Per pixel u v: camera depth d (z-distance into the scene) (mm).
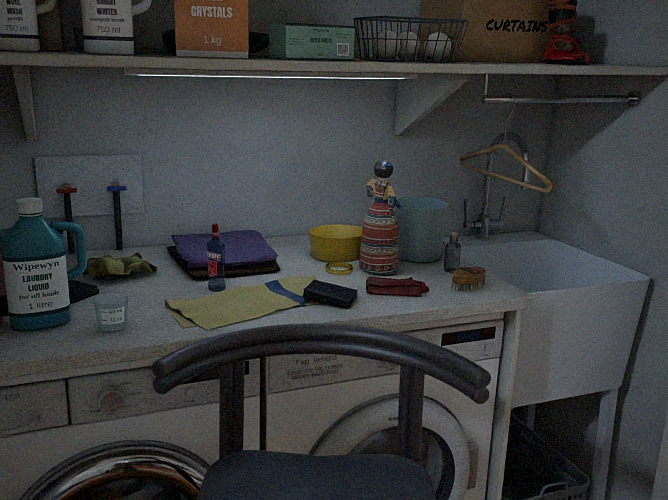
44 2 1436
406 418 1244
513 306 1588
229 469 1151
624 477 2117
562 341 1853
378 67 1532
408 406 1237
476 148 2212
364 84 2011
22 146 1725
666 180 1882
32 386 1294
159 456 1394
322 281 1661
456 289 1619
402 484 1122
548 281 2293
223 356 1187
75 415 1339
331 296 1499
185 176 1893
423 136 2130
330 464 1162
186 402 1418
